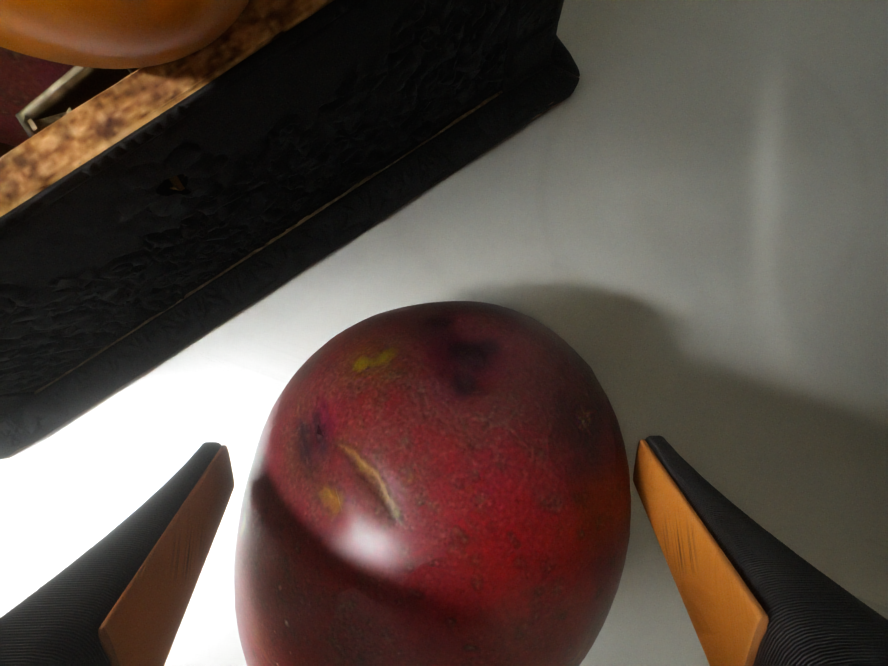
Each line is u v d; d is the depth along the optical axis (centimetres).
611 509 9.5
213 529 9.9
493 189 15.2
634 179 15.1
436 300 15.2
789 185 14.9
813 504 14.6
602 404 10.4
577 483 9.0
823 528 14.6
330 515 8.8
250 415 15.3
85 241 10.1
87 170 8.5
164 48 7.1
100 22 6.3
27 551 15.4
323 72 9.7
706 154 15.0
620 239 15.0
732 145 15.0
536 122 15.3
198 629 15.1
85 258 10.6
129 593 7.2
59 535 15.4
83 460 15.4
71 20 6.2
